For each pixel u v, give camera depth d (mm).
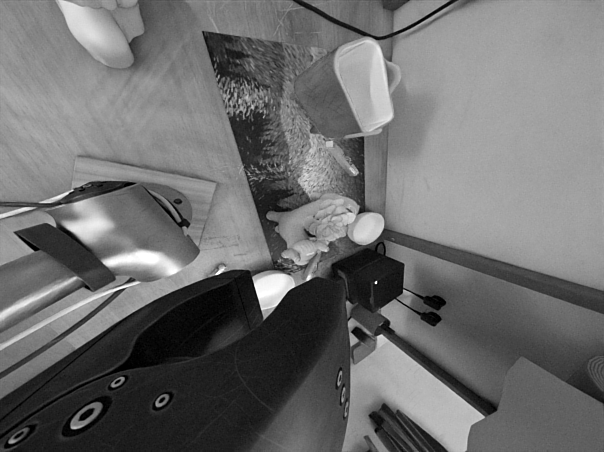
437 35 333
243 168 330
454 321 524
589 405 213
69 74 210
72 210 140
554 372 385
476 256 404
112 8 163
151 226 171
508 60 282
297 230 304
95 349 67
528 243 342
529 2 251
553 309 349
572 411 228
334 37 329
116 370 60
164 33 233
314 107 289
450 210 424
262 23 275
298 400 51
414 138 426
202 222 316
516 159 314
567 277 319
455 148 374
